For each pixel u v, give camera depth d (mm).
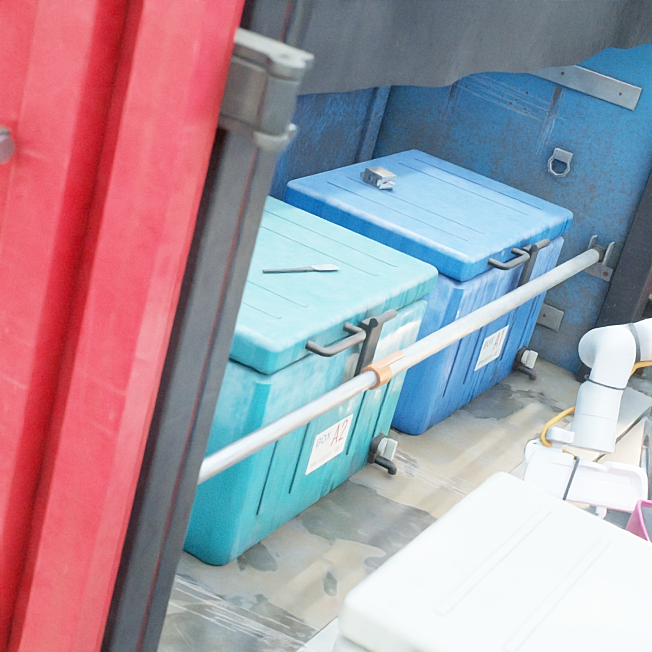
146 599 1401
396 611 1352
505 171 3088
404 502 2361
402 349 2351
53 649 1276
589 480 2158
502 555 1502
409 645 1333
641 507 1963
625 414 2970
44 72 1120
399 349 2337
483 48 1794
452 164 3035
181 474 1352
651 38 2474
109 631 1374
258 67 1075
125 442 1192
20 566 1331
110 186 1113
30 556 1328
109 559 1257
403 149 3207
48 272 1171
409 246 2507
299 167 2946
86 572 1231
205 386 1318
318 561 2119
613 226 2989
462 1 1655
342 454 2299
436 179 2884
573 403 2954
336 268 2209
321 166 3037
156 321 1152
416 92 3156
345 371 2149
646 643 1413
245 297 2009
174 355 1248
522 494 1652
